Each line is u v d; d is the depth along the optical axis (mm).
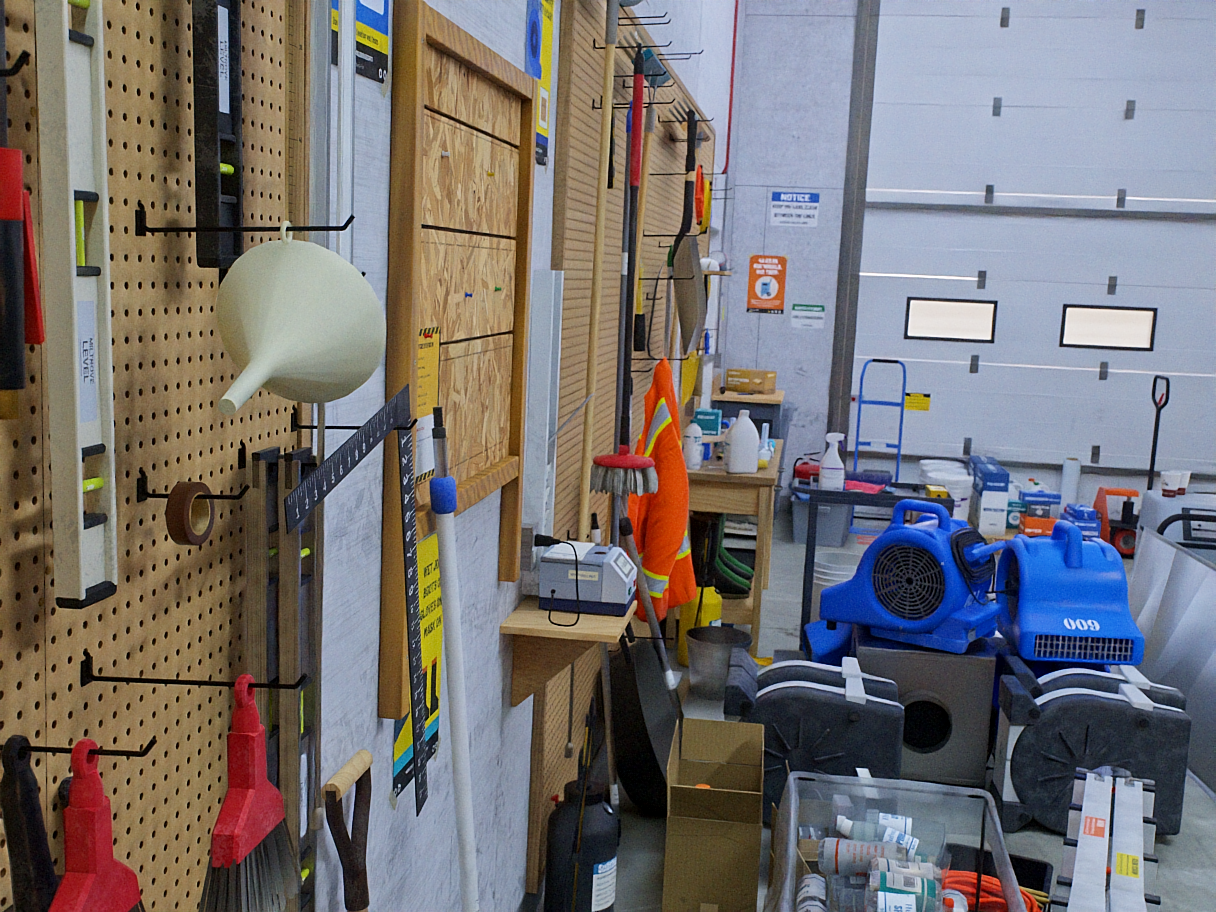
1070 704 4335
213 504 1317
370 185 1968
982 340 9751
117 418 1244
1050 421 9761
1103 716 4326
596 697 4435
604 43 3732
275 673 1565
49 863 1050
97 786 1030
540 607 3163
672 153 5552
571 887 3515
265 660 1518
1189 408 9601
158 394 1318
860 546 9037
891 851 2418
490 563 2896
